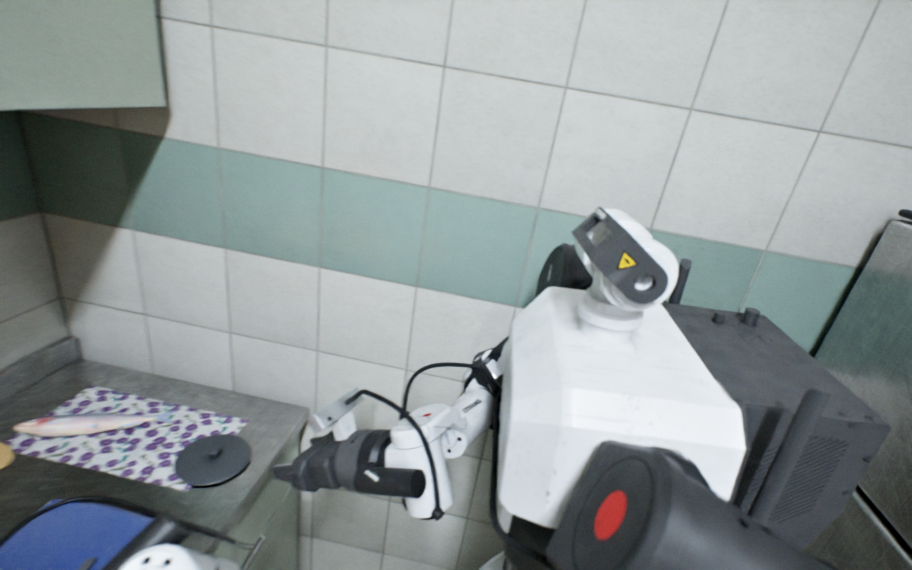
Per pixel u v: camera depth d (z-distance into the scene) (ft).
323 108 2.602
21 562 2.158
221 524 2.489
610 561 0.806
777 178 2.441
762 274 2.650
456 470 3.537
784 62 2.235
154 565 1.180
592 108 2.423
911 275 2.170
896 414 2.104
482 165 2.611
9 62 1.787
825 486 1.276
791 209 2.493
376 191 2.750
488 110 2.492
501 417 1.741
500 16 2.312
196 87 2.644
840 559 2.243
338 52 2.474
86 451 2.771
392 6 2.356
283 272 3.048
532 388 1.309
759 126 2.356
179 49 2.573
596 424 1.154
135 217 3.029
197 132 2.748
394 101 2.536
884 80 2.212
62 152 2.912
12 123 2.821
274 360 3.345
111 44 2.194
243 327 3.265
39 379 3.232
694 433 1.147
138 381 3.397
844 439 1.210
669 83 2.332
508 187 2.641
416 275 2.934
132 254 3.144
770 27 2.187
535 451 1.247
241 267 3.075
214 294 3.186
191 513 2.519
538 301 1.777
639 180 2.534
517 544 1.442
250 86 2.603
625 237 1.156
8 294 2.999
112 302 3.326
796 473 1.268
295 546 3.895
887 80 2.210
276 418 3.277
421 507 1.963
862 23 2.137
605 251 1.172
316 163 2.730
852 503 2.240
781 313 2.726
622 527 0.834
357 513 3.867
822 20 2.151
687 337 1.521
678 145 2.443
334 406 2.157
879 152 2.333
